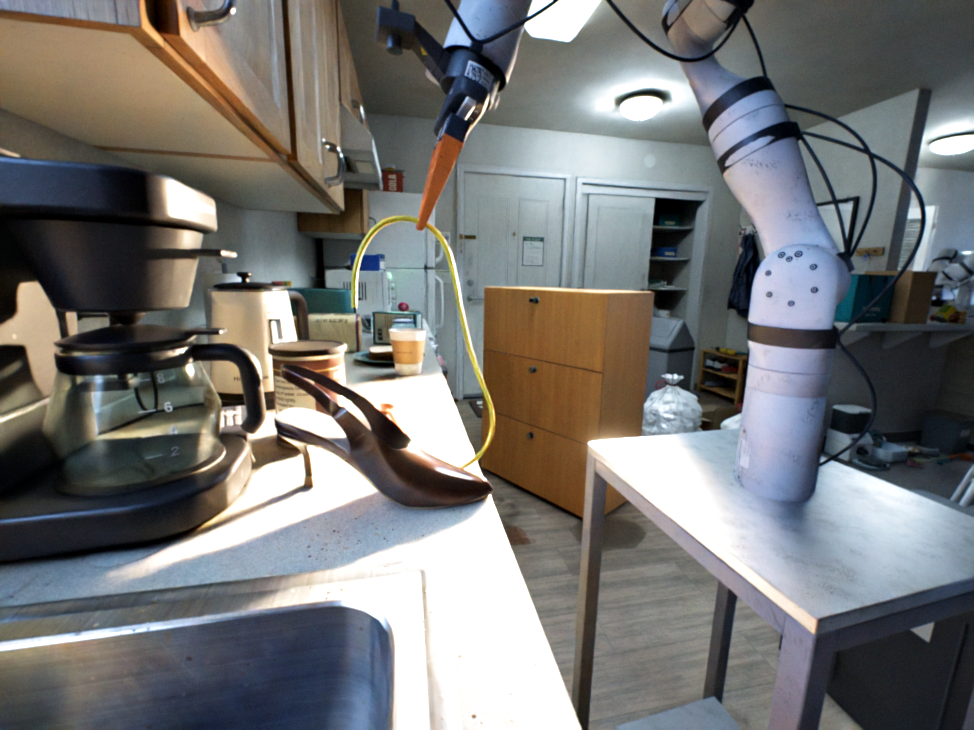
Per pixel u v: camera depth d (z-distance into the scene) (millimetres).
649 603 1554
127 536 368
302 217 2237
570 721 239
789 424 545
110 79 493
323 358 591
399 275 2841
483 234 3821
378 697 311
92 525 359
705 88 592
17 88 523
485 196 3759
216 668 306
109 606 309
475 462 568
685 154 4076
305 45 965
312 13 1067
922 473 2684
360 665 321
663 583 1659
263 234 1696
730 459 691
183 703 304
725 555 459
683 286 4740
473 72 431
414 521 429
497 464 2478
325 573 346
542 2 1931
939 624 950
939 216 4846
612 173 3962
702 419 3107
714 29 599
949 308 2791
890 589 403
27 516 349
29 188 309
